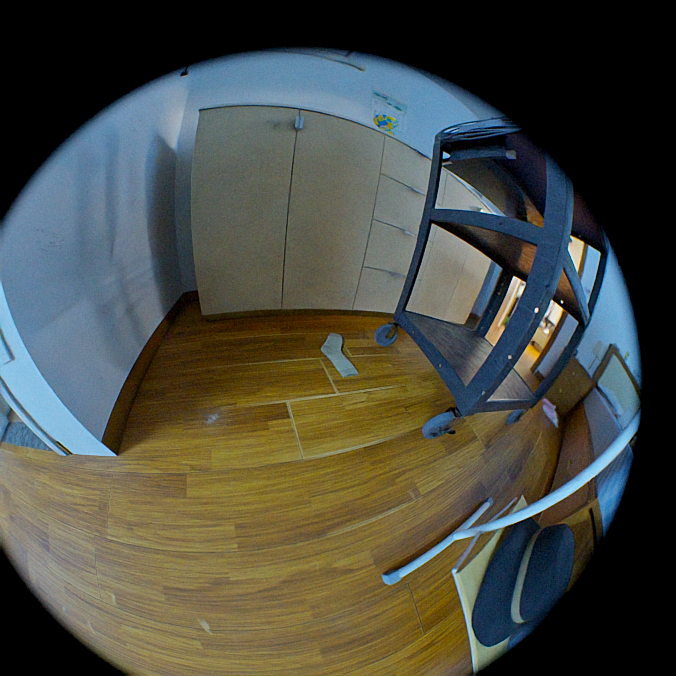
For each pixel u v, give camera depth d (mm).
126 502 290
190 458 417
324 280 859
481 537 265
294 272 800
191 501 342
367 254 788
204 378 620
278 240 674
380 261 824
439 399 653
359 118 327
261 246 678
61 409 203
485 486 381
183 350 724
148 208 410
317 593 228
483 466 434
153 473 366
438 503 367
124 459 367
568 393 534
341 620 176
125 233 339
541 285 135
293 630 158
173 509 318
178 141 299
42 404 169
